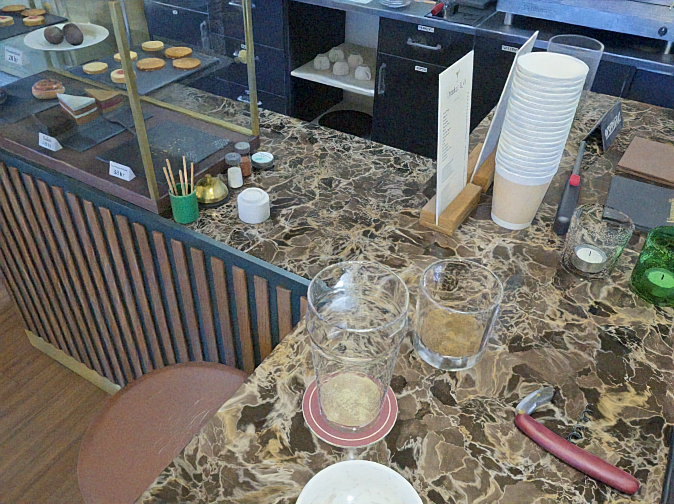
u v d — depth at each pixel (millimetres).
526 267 727
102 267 1475
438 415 550
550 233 785
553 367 599
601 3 2213
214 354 1388
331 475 464
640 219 799
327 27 3199
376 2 2609
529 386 579
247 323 1230
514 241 769
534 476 502
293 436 529
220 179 1348
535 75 651
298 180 1351
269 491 487
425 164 1422
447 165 755
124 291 1464
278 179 1353
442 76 667
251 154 1444
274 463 507
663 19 2062
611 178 903
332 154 1452
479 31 2346
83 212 1369
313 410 549
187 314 1351
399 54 2612
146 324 1500
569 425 544
